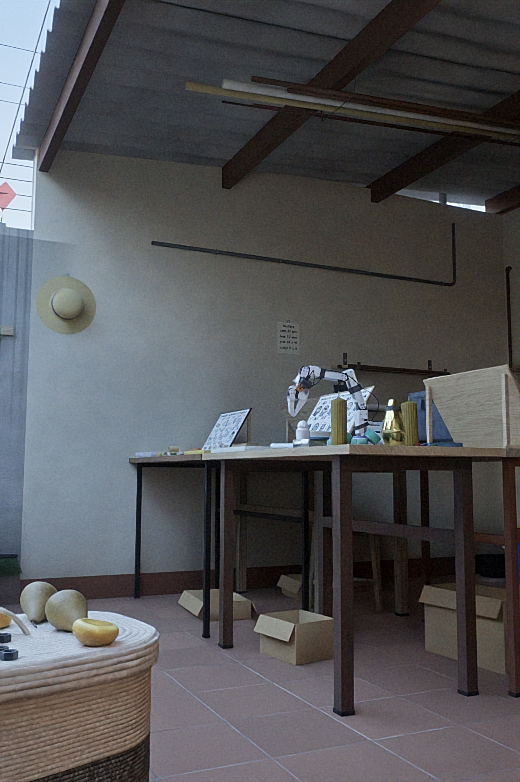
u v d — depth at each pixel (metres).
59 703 1.122
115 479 4.260
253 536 4.592
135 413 4.349
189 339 4.541
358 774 1.743
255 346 4.729
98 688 1.165
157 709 2.214
